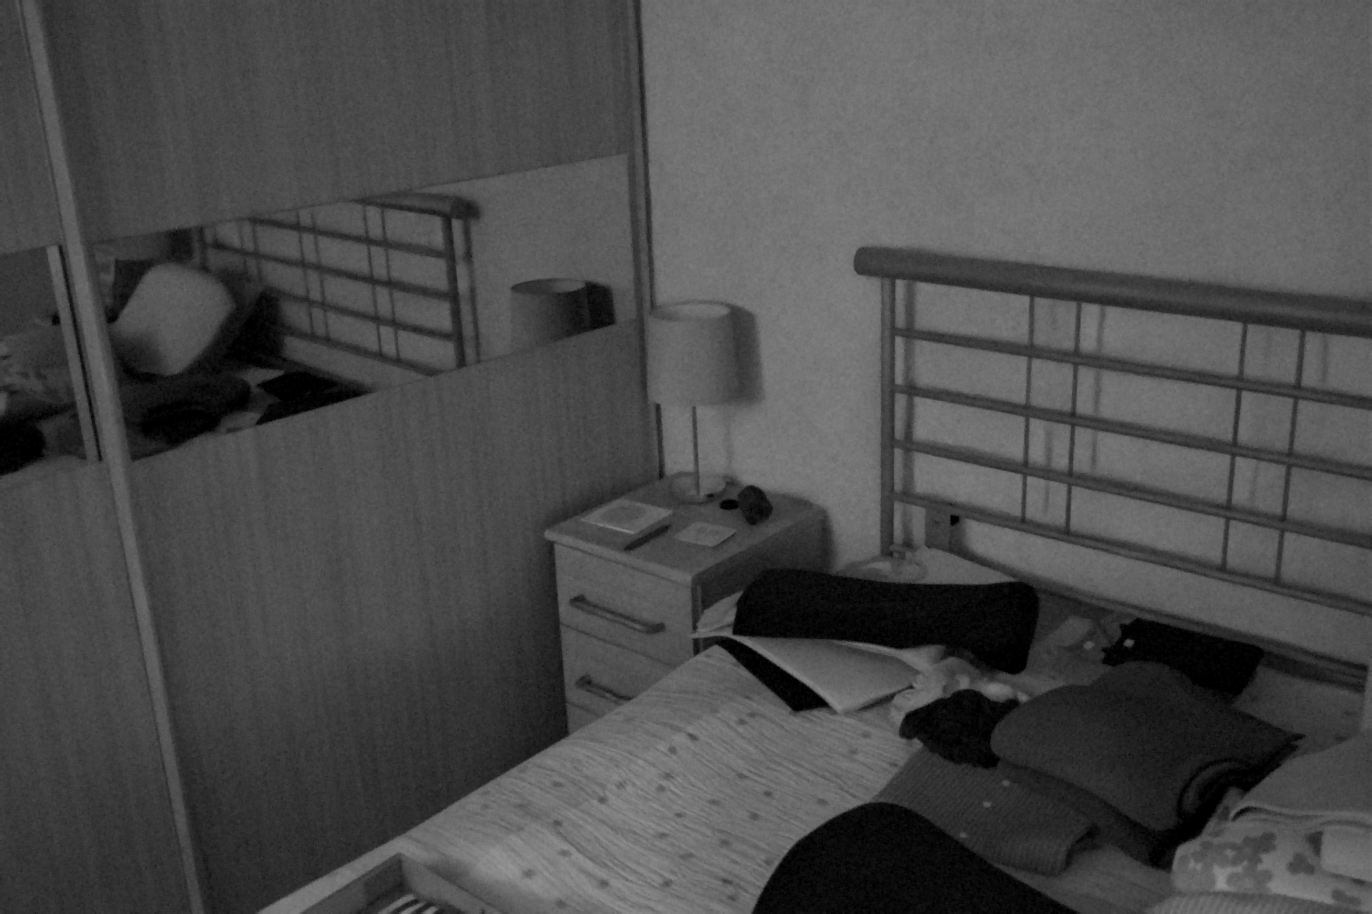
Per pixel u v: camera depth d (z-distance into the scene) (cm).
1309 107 198.7
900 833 161.9
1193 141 210.8
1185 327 219.6
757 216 270.3
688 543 261.9
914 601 228.4
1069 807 179.1
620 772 193.2
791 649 222.5
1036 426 242.1
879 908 148.7
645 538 263.7
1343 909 143.1
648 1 273.7
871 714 208.5
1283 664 224.1
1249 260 210.1
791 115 258.5
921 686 210.2
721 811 186.3
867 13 242.0
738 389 278.2
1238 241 210.5
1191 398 222.1
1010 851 172.0
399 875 172.2
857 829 161.7
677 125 277.5
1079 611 246.6
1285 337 209.7
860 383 264.8
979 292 242.4
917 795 183.7
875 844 158.7
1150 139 215.1
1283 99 200.7
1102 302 219.3
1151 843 170.0
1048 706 185.0
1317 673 220.7
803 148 258.8
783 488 285.1
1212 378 212.1
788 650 222.1
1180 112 210.9
